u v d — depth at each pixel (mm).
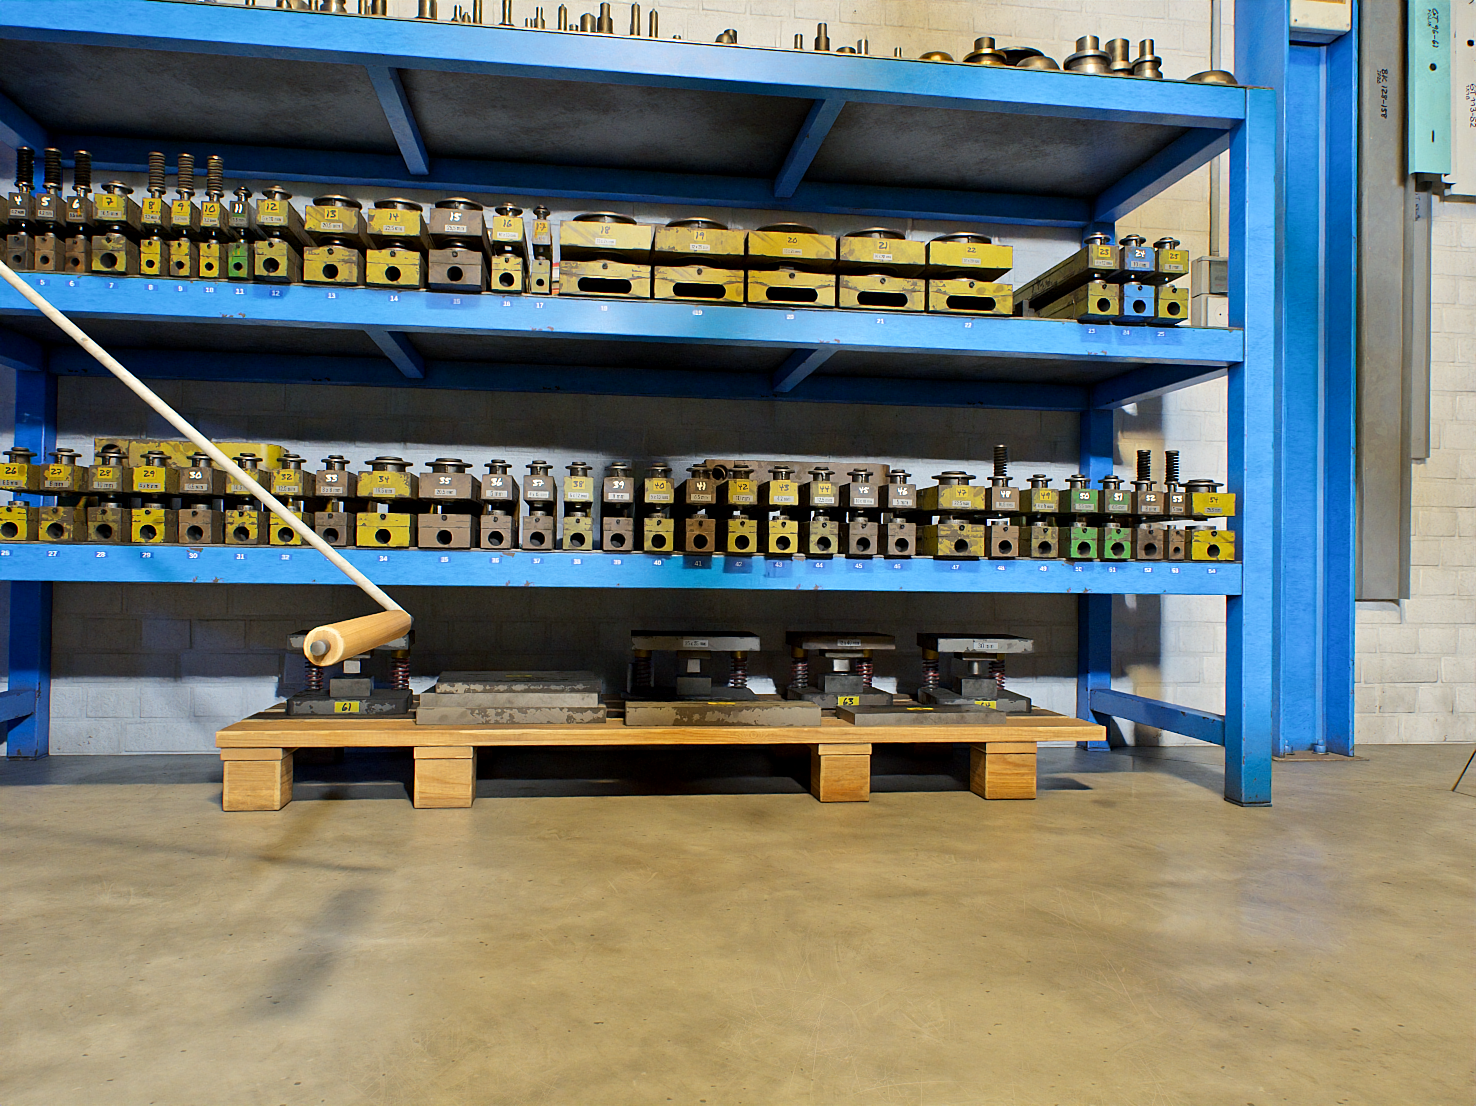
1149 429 2783
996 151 2412
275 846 1669
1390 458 2831
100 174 2450
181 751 2458
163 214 1815
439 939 1265
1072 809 2013
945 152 2422
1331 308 2705
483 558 1875
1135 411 2782
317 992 1103
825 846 1717
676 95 2150
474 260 1842
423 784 1941
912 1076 938
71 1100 875
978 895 1468
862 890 1483
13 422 2418
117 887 1448
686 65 1935
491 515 1872
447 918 1340
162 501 2020
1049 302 2239
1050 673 2738
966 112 2210
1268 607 2067
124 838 1704
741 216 2647
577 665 2580
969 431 2719
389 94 2060
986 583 1996
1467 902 1468
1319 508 2719
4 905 1366
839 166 2515
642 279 1909
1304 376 2721
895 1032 1027
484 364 2498
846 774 2046
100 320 2131
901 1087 918
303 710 2104
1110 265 1989
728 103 2184
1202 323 2750
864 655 2455
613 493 1896
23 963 1171
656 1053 975
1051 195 2688
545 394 2577
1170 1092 916
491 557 1876
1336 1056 989
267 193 1821
